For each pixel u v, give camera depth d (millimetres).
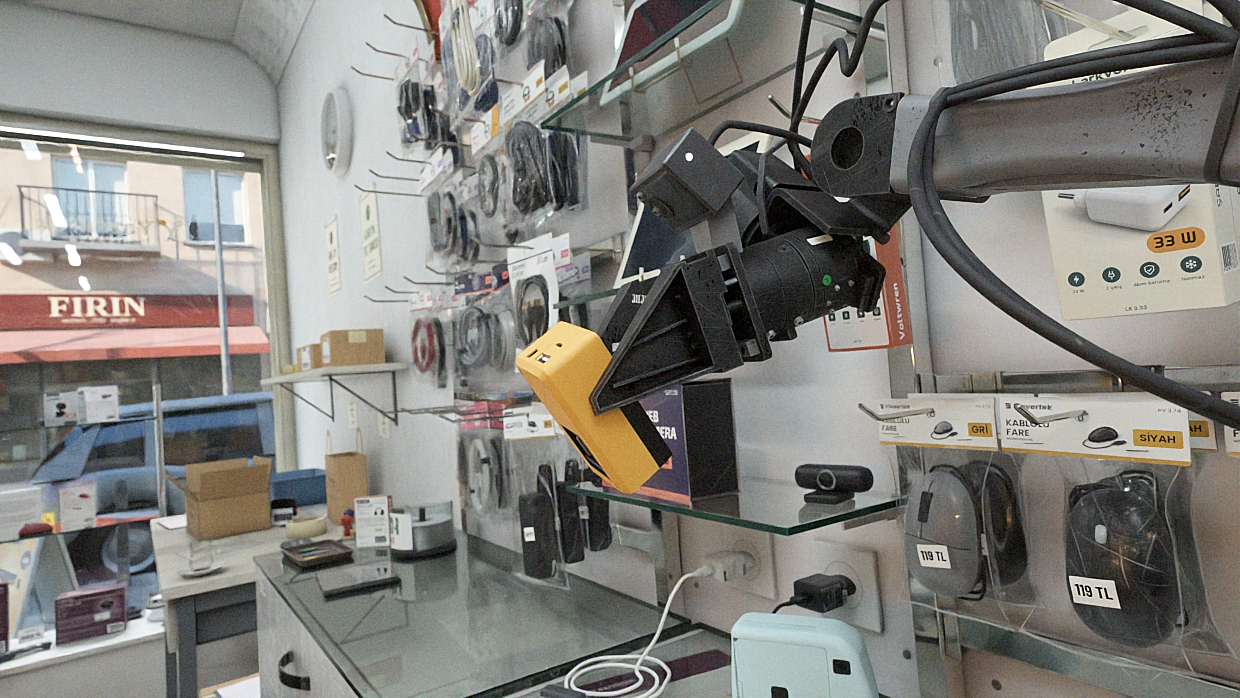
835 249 459
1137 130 300
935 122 342
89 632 2929
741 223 501
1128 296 439
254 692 2640
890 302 547
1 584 2845
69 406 2886
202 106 3428
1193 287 414
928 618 678
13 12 3077
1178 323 535
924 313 692
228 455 6346
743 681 596
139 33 3313
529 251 1067
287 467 3608
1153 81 295
